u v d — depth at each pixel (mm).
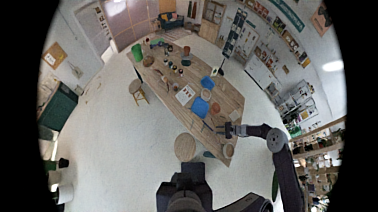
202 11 2726
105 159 795
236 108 855
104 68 1706
